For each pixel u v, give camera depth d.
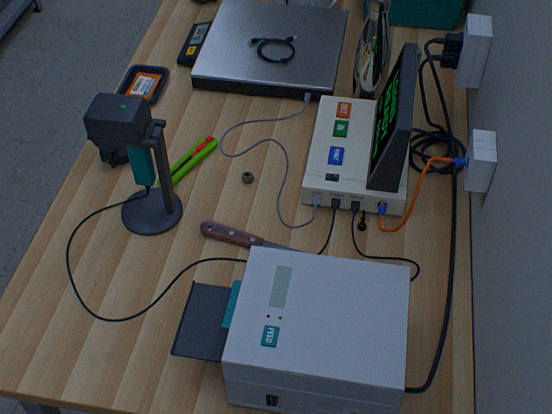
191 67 1.465
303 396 0.860
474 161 0.996
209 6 1.634
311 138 1.302
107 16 3.256
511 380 0.756
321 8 1.536
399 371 0.815
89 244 1.128
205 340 0.924
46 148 2.615
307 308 0.879
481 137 1.024
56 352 0.989
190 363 0.973
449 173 1.227
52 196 2.439
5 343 1.000
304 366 0.821
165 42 1.531
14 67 2.981
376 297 0.889
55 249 1.122
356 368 0.819
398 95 1.093
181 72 1.453
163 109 1.368
